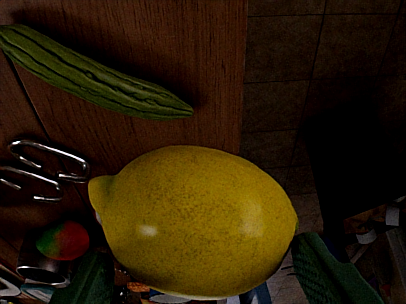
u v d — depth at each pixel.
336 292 0.106
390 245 2.148
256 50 1.237
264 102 1.418
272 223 0.137
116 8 0.266
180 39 0.288
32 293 0.619
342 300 0.101
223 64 0.307
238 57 0.302
